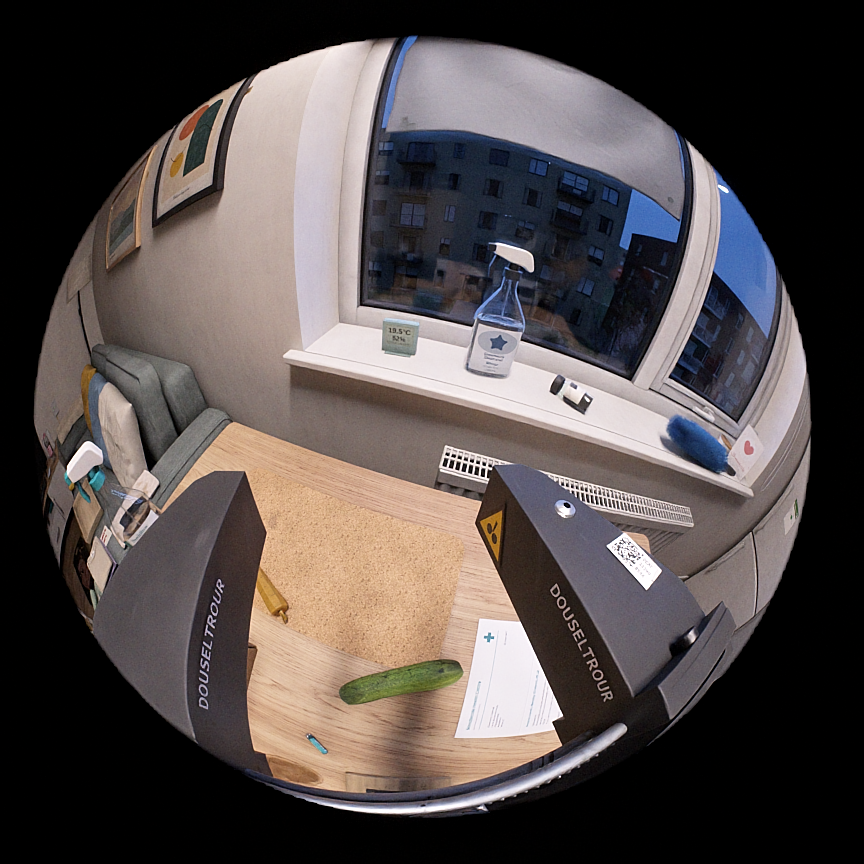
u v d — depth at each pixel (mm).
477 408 512
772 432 299
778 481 291
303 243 422
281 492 450
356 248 537
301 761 109
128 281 507
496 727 197
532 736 174
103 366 579
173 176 222
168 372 617
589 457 557
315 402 674
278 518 413
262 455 504
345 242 530
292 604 315
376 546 408
